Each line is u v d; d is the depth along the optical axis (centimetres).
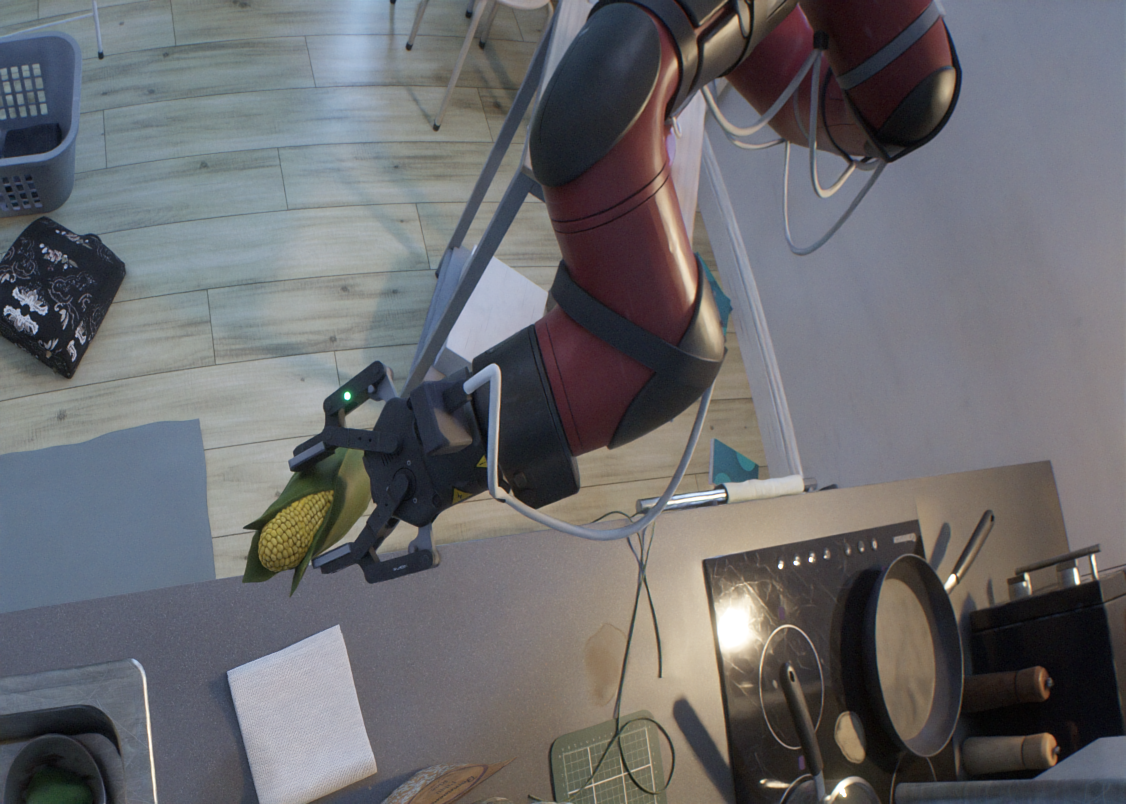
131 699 83.8
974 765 81.2
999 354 102.8
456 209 196.4
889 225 127.9
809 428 168.6
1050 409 91.9
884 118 40.2
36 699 83.6
